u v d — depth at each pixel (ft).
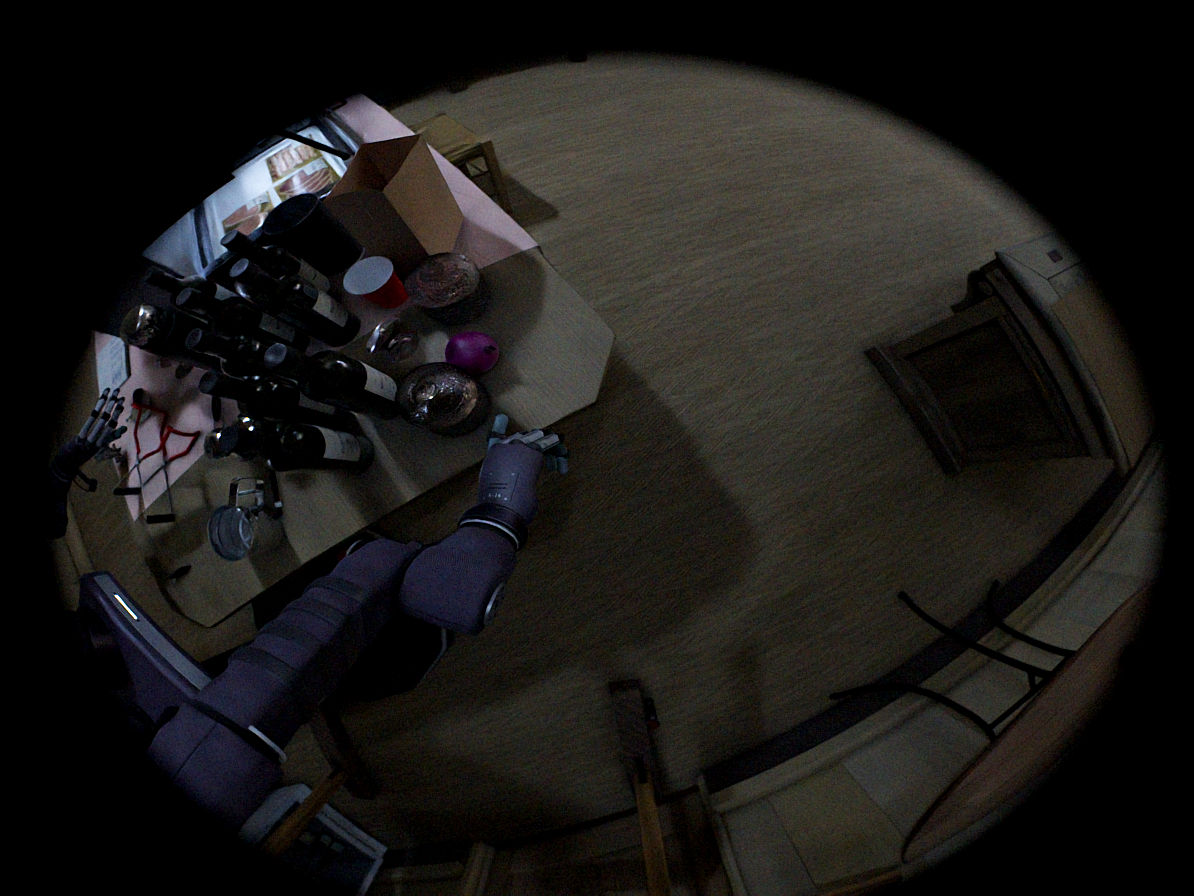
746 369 4.630
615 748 4.737
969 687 3.660
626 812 4.762
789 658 4.723
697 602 4.693
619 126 4.504
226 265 1.912
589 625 4.689
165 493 2.263
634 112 4.493
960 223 4.582
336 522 2.282
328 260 2.034
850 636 4.724
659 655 4.706
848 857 2.347
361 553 1.246
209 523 1.976
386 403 2.043
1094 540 3.861
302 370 1.426
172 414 2.245
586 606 4.683
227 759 0.551
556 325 2.264
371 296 1.978
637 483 4.653
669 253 4.583
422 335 2.258
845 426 4.656
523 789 4.748
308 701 0.863
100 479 4.568
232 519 2.177
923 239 4.591
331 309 1.902
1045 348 2.332
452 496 4.639
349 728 4.707
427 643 3.845
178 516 2.269
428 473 2.280
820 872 2.311
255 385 1.541
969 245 4.595
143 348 1.421
